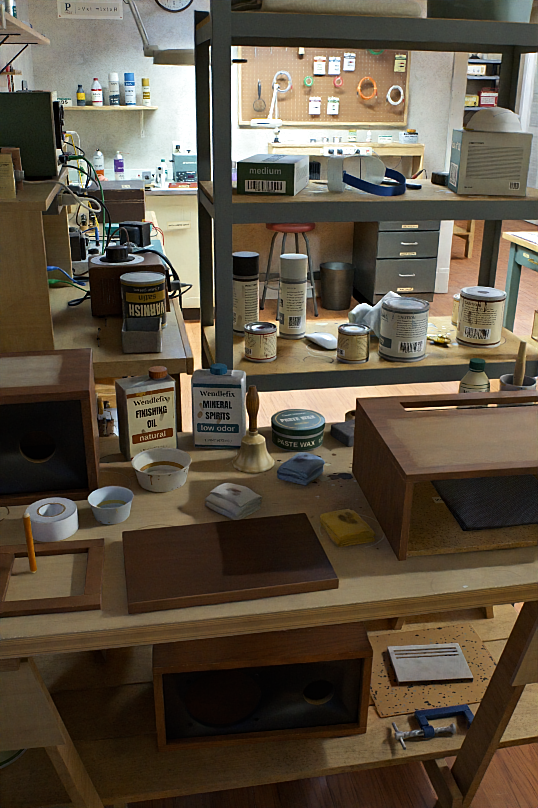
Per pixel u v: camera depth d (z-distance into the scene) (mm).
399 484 1155
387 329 1715
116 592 1097
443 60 5219
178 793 1355
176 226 4779
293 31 1394
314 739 1461
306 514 1304
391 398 1392
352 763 1408
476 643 1714
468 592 1113
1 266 1533
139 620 1040
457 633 1746
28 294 1564
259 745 1446
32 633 1011
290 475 1403
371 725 1495
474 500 1321
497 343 1836
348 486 1397
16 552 1169
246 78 5022
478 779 1361
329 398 3864
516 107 9008
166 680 1379
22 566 1152
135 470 1372
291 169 1566
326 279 5292
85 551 1187
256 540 1195
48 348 1615
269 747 1442
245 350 1722
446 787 1388
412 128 5362
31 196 1557
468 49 1814
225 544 1183
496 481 1386
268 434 1600
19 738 1127
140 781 1365
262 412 3690
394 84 5205
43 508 1250
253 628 1067
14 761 1399
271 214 1517
